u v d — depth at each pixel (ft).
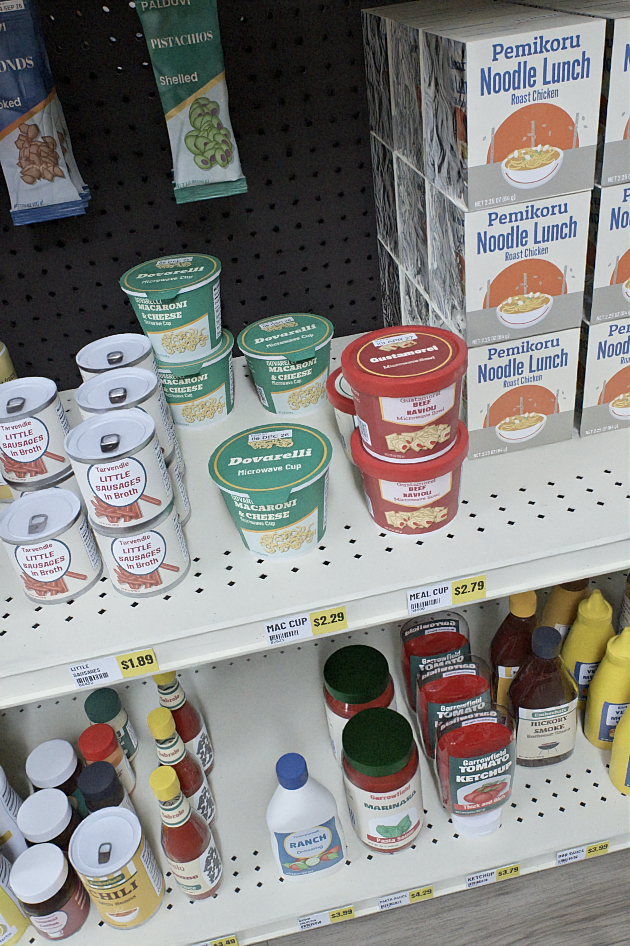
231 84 2.587
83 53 2.464
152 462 1.866
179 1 2.114
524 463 2.305
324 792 2.719
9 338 2.915
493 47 1.733
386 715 2.801
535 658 2.931
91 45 2.456
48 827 2.841
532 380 2.231
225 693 3.664
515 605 2.989
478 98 1.785
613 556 2.053
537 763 3.125
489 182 1.897
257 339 2.607
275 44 2.687
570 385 2.264
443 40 1.873
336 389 2.309
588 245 2.162
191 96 2.219
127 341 2.315
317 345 2.517
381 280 3.044
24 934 2.867
